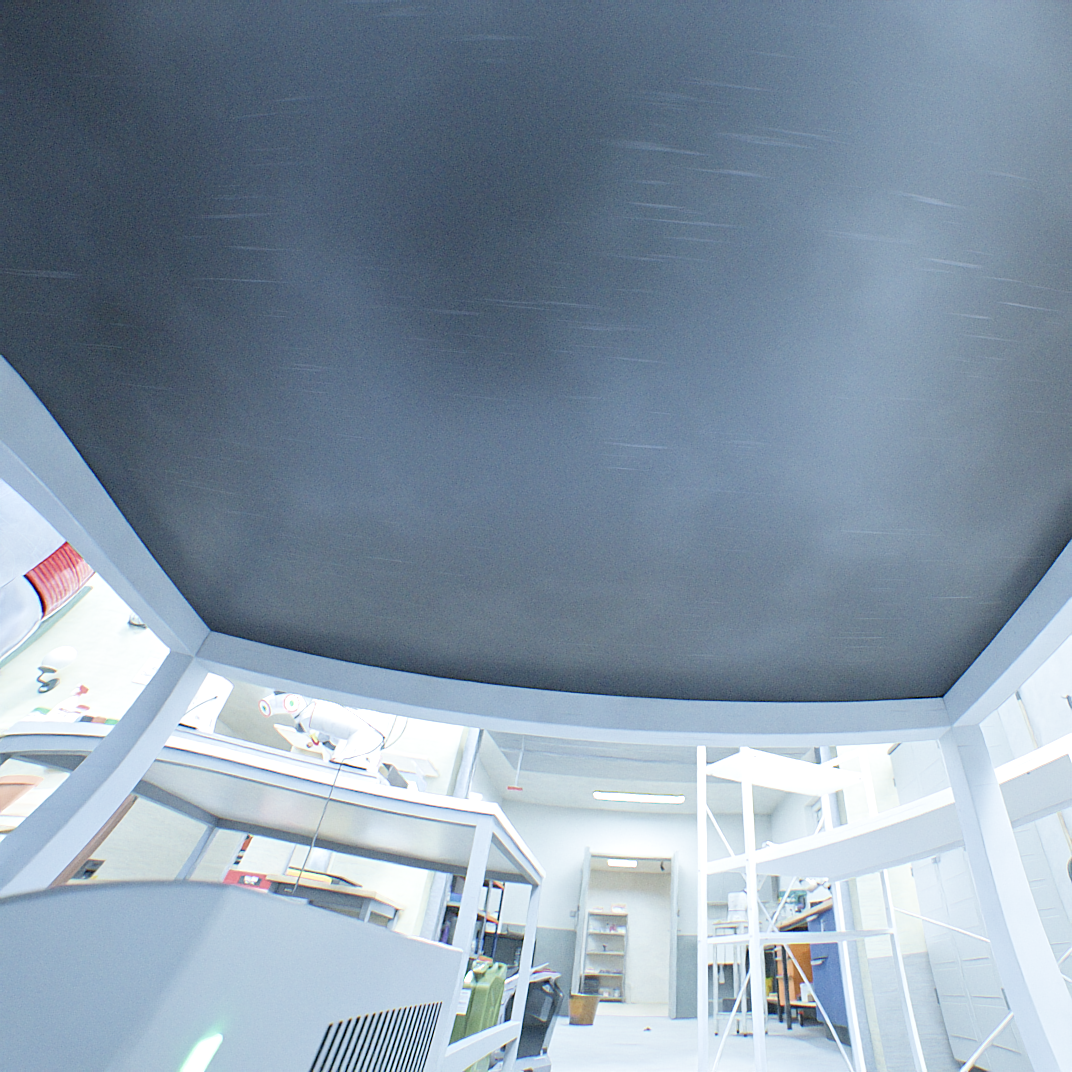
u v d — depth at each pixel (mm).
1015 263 353
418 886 2492
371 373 405
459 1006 1862
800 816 6237
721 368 403
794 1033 3404
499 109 300
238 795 1727
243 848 5971
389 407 424
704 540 513
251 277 356
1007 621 614
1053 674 2547
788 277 362
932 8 266
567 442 444
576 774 4467
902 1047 2084
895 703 720
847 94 296
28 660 3047
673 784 6628
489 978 1982
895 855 1447
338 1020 167
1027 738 2628
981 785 617
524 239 347
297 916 144
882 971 2326
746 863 1312
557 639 619
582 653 637
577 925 6007
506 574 547
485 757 6221
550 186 327
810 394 417
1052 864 2160
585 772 4390
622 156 317
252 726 6437
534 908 2031
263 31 263
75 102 275
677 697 705
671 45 282
